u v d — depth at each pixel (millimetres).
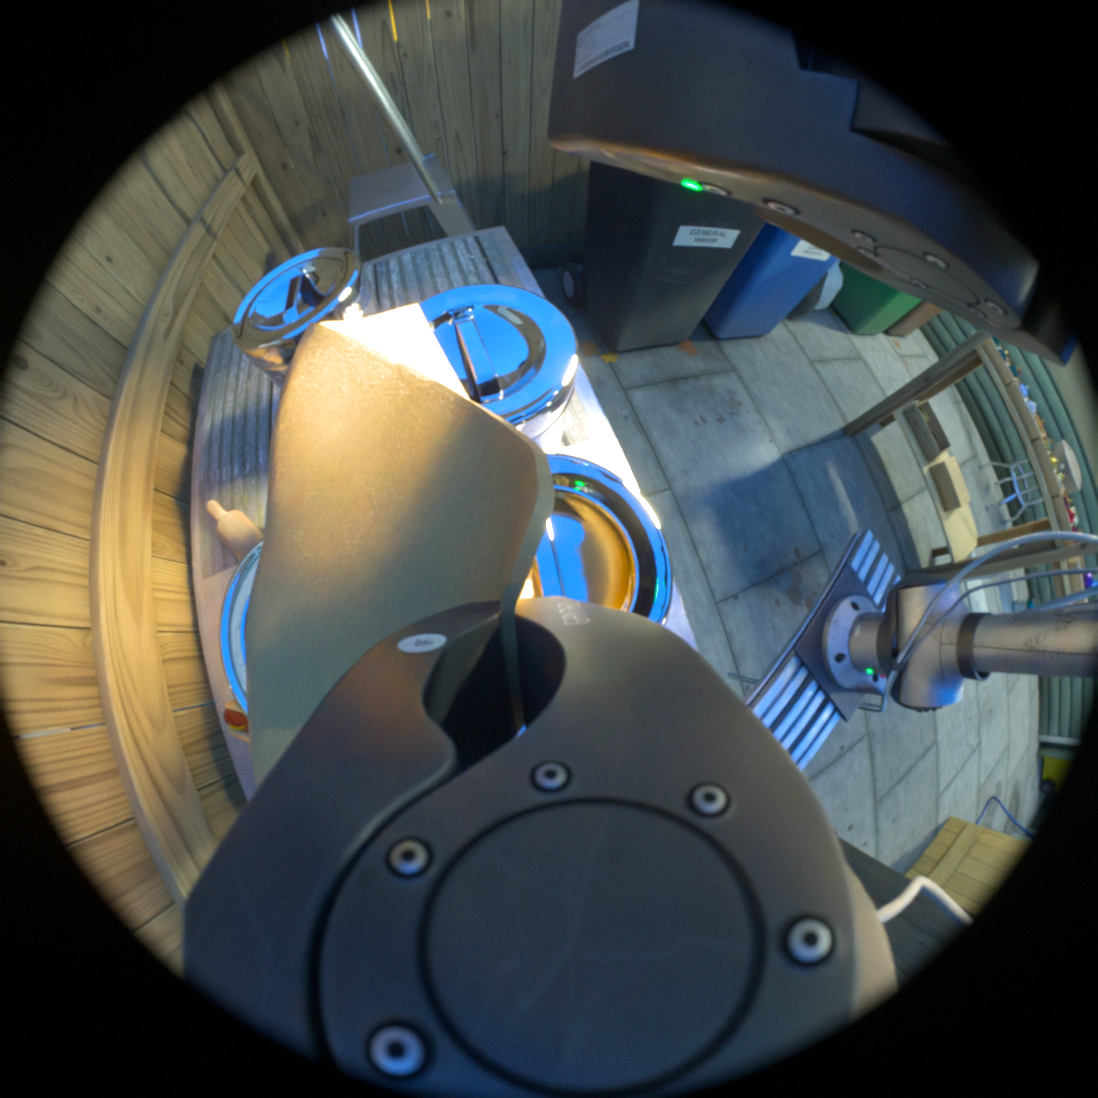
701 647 1135
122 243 188
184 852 166
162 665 272
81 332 166
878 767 1036
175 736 233
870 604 298
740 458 1295
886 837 945
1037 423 492
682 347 1400
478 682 79
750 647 1141
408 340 191
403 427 135
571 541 189
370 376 135
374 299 254
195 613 359
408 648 63
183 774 220
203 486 340
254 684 113
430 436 135
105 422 229
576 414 377
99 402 216
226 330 399
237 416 362
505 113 675
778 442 1327
